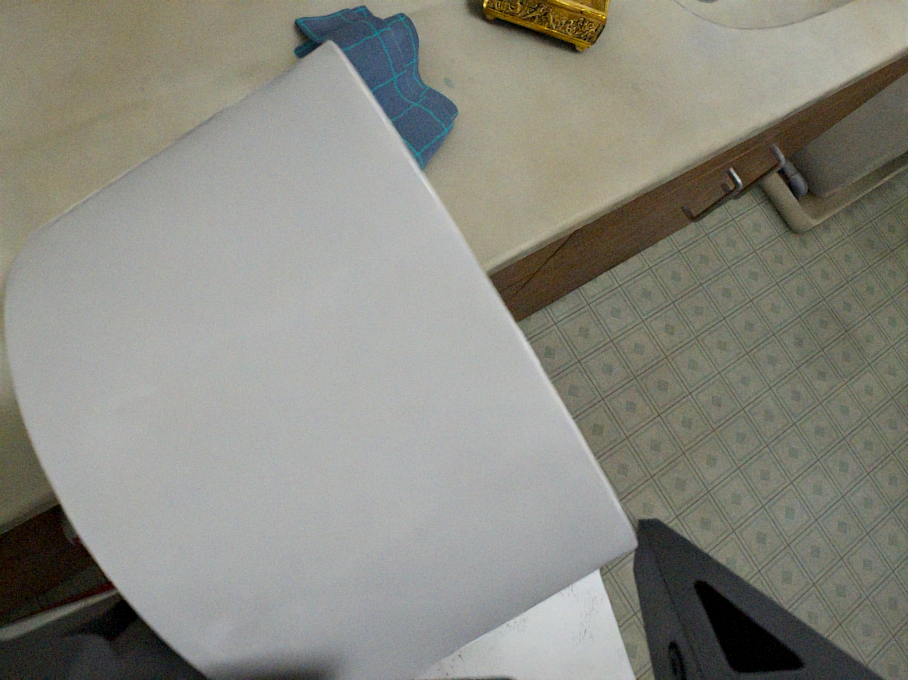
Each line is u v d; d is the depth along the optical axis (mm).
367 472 85
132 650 85
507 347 83
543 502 92
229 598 88
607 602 432
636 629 1178
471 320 82
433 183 450
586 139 493
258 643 92
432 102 449
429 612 99
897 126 1268
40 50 408
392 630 98
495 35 500
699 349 1378
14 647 77
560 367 1287
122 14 428
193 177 96
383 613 95
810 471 1362
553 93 498
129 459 85
